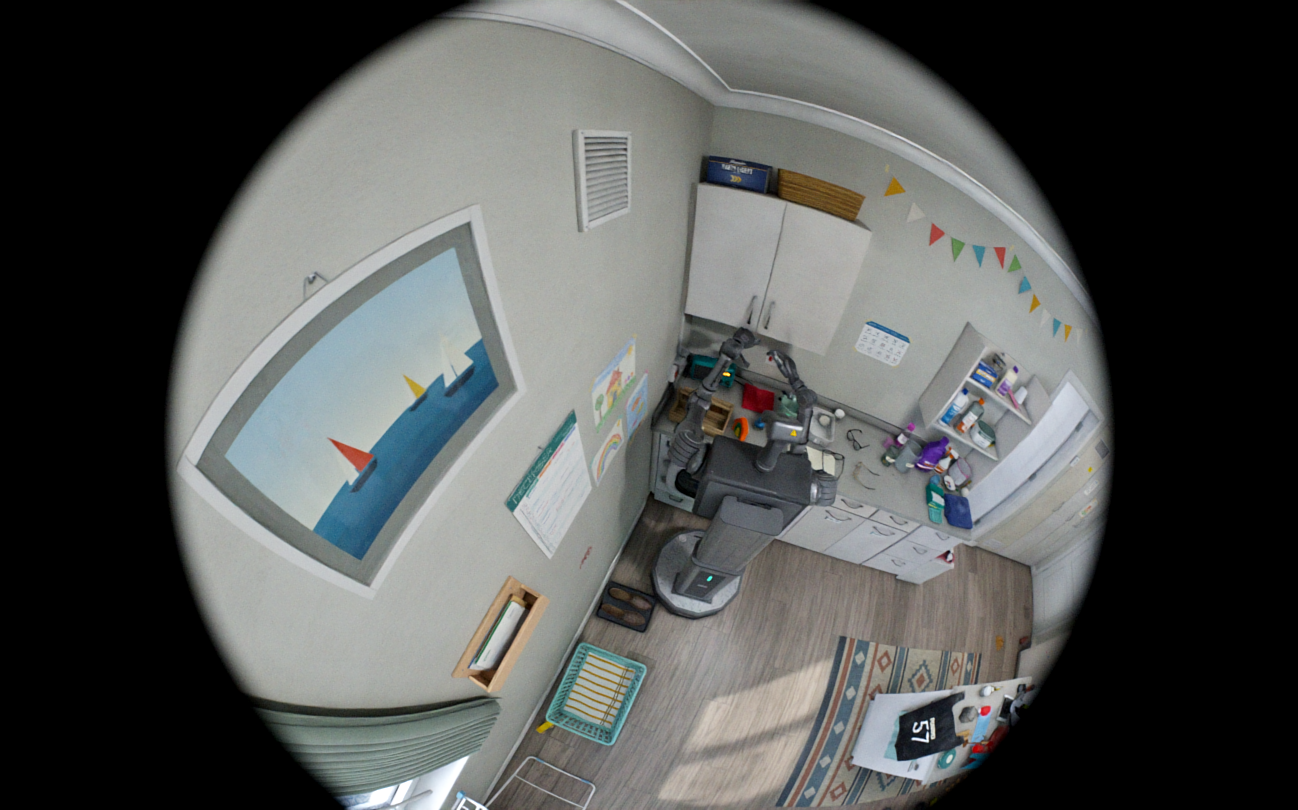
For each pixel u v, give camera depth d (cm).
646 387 141.3
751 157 100.3
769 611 190.0
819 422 176.6
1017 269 58.1
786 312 125.9
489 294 40.2
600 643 178.9
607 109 41.0
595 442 106.3
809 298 115.8
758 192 97.1
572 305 65.0
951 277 90.1
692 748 131.6
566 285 59.9
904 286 109.9
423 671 46.5
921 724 69.6
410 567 41.7
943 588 178.2
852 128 65.9
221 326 8.0
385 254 22.5
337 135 9.2
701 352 201.3
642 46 31.2
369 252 21.6
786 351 173.4
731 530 94.3
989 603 153.1
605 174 51.2
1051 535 117.4
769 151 94.4
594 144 44.0
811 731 128.7
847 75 26.1
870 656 156.9
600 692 154.6
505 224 38.2
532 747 127.9
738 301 132.5
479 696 73.1
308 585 22.2
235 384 10.8
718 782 112.5
